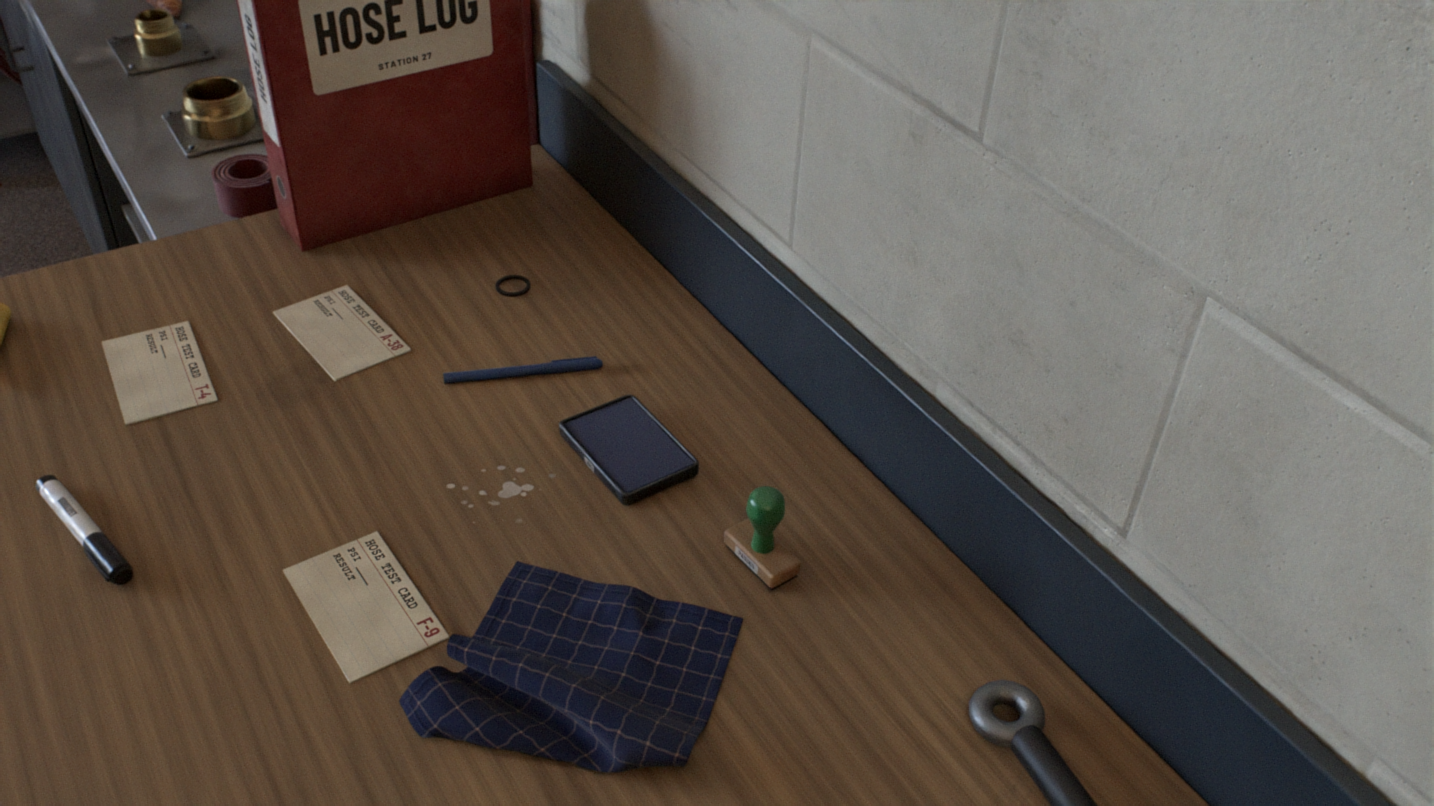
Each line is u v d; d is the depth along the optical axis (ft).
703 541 3.439
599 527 3.461
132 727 2.924
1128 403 2.820
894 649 3.190
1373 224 2.188
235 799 2.798
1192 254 2.539
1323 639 2.562
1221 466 2.647
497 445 3.687
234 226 4.472
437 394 3.845
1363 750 2.573
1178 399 2.689
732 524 3.491
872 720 3.027
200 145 5.483
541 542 3.410
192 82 5.563
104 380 3.826
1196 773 2.907
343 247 4.405
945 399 3.390
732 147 3.911
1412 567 2.335
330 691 3.022
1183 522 2.789
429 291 4.235
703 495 3.571
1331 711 2.604
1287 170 2.297
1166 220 2.568
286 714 2.968
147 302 4.123
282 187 4.293
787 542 3.449
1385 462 2.314
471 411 3.794
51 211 9.862
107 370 3.862
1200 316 2.580
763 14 3.546
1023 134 2.833
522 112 4.556
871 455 3.658
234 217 5.114
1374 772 2.560
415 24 4.147
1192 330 2.606
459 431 3.725
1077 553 3.020
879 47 3.163
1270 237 2.372
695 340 4.099
